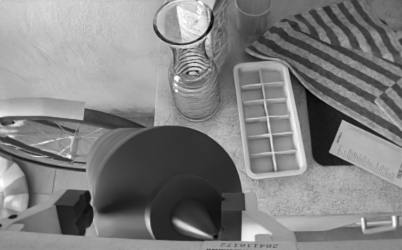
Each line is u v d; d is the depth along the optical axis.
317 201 0.636
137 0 0.960
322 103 0.708
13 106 0.835
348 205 0.628
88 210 0.151
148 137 0.163
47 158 1.356
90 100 1.606
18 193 1.568
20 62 1.275
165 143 0.162
